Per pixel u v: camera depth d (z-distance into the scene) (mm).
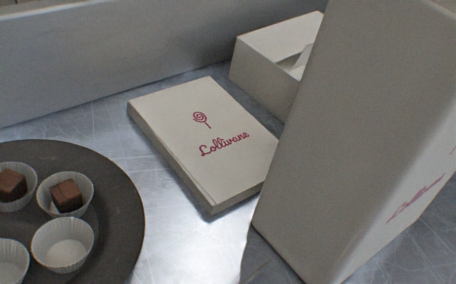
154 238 389
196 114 495
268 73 527
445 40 217
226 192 420
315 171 322
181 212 415
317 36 278
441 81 225
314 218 341
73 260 355
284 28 582
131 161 450
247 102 557
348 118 281
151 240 387
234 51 558
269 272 385
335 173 308
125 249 358
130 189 402
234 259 389
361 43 255
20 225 370
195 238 397
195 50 563
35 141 422
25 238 362
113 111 500
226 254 391
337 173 306
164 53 530
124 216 382
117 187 403
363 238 310
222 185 426
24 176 375
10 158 406
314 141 312
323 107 294
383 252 424
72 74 462
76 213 371
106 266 346
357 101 271
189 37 541
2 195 369
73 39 436
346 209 311
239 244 401
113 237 366
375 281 399
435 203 486
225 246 397
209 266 379
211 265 380
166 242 389
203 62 588
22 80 428
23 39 402
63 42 431
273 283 378
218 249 393
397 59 241
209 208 416
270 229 395
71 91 475
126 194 398
